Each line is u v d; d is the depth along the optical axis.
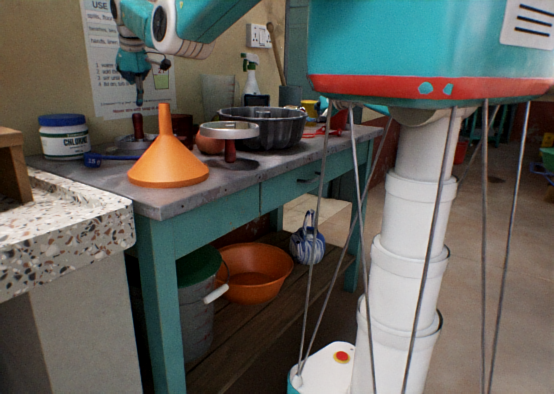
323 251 1.607
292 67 2.885
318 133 1.280
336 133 1.282
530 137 5.726
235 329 1.205
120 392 0.683
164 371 0.772
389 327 0.730
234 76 1.503
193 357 1.084
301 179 1.089
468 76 0.442
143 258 0.695
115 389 0.671
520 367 1.349
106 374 0.647
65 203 0.625
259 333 1.190
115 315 0.637
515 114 5.748
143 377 1.009
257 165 0.887
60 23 0.926
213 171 0.828
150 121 1.212
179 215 0.714
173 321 0.756
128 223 0.572
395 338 0.712
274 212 1.887
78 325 0.581
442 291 1.801
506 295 1.782
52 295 0.535
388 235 0.698
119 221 0.557
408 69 0.438
